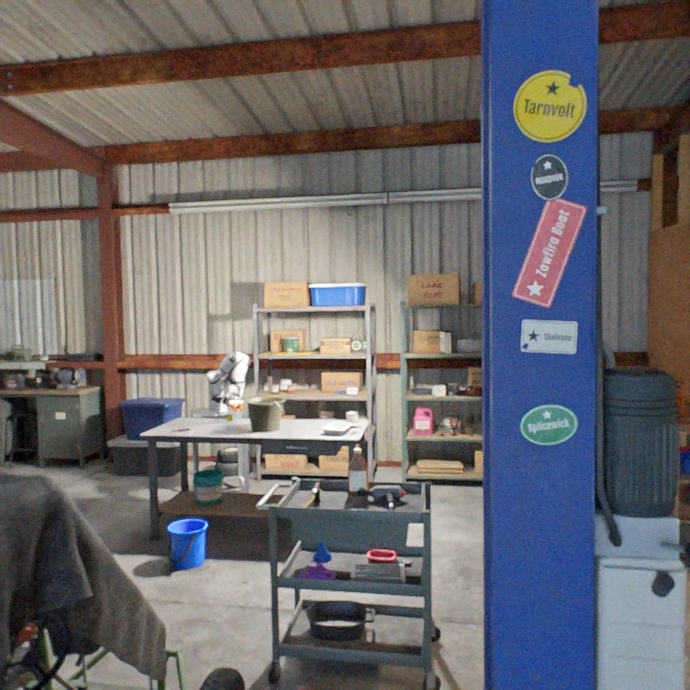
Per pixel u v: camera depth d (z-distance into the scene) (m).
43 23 4.235
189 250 6.716
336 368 6.314
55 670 1.829
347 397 5.769
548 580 1.124
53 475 6.334
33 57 4.709
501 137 1.091
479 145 6.115
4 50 4.595
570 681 1.128
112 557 1.801
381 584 2.644
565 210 1.079
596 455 1.106
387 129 6.114
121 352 6.915
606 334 6.016
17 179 7.024
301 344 6.095
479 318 6.218
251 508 4.535
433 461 5.853
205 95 5.434
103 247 6.673
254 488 5.745
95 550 1.667
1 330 7.174
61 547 1.485
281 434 4.335
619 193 5.921
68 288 6.998
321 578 2.699
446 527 4.644
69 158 6.020
